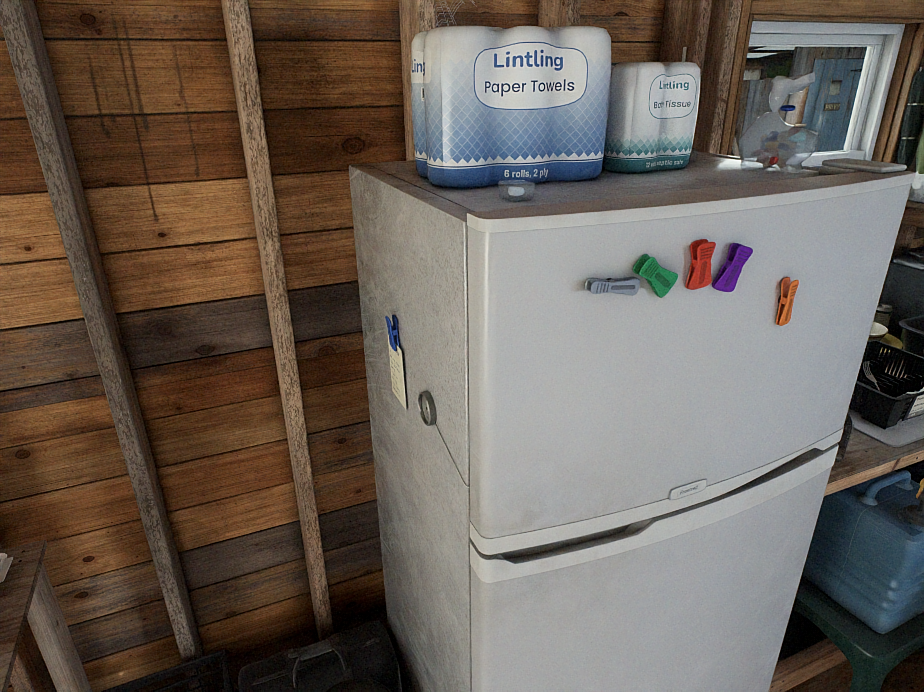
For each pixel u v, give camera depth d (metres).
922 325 2.091
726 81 1.825
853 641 1.698
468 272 0.869
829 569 1.807
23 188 1.367
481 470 0.962
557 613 1.123
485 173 1.095
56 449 1.604
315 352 1.789
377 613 2.232
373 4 1.509
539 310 0.863
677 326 0.949
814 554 1.849
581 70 1.065
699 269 0.901
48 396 1.547
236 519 1.892
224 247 1.582
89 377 1.569
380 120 1.618
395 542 1.672
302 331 1.749
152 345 1.601
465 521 1.076
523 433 0.941
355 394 1.894
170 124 1.433
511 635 1.114
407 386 1.278
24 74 1.178
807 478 1.293
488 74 1.031
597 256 0.854
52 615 1.532
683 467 1.082
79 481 1.659
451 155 1.064
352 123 1.593
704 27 1.726
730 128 1.896
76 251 1.323
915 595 1.697
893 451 1.666
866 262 1.107
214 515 1.857
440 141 1.062
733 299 0.972
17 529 1.640
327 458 1.939
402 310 1.214
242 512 1.891
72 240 1.312
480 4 1.609
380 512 1.799
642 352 0.946
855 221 1.040
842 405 1.264
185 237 1.536
